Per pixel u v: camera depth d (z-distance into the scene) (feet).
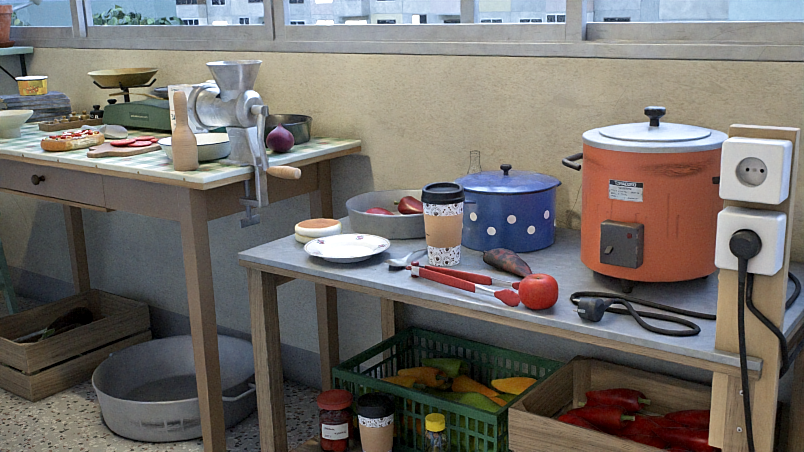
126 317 9.298
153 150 7.252
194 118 6.605
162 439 7.664
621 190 4.912
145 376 8.850
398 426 6.470
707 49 5.758
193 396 8.546
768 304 4.074
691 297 4.997
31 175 7.749
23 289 11.667
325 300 7.869
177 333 9.836
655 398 6.287
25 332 9.419
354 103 7.560
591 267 5.205
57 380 8.721
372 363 8.131
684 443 5.584
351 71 7.500
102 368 8.339
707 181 4.867
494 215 5.873
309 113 7.898
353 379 6.640
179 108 6.274
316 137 7.730
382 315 7.586
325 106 7.765
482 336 7.303
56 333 8.924
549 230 6.018
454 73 6.887
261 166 6.518
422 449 6.378
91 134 7.578
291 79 7.936
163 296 9.837
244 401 7.986
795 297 4.885
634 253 4.872
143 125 8.334
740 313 3.988
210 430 6.932
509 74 6.599
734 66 5.618
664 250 4.909
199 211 6.523
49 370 8.634
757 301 4.101
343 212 7.922
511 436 5.845
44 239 11.070
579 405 6.437
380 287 5.421
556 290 4.840
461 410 6.074
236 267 8.977
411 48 7.157
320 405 6.483
